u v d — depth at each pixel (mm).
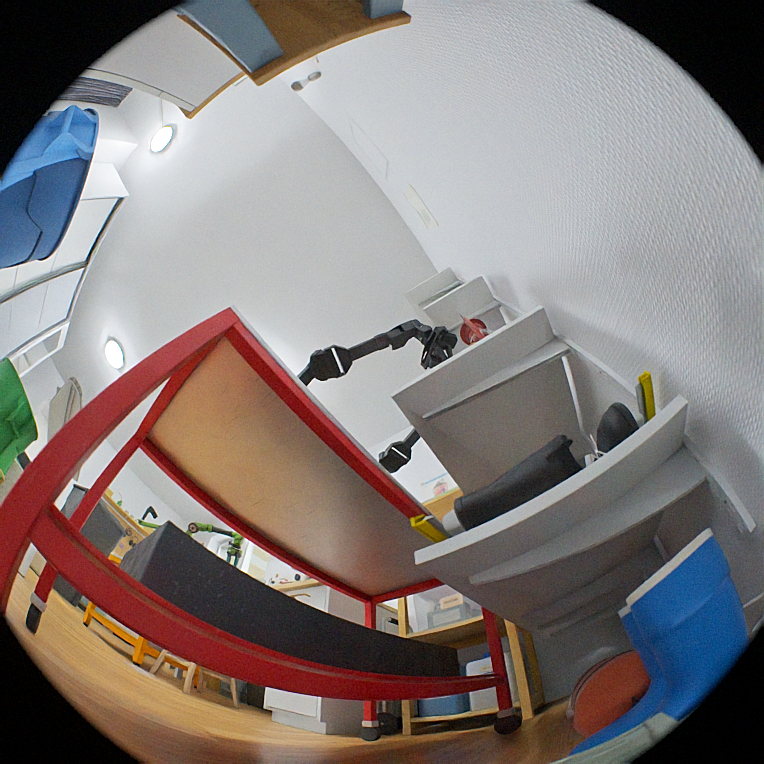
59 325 1690
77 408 780
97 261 1782
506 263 666
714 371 151
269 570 2257
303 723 509
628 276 246
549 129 187
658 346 248
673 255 149
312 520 683
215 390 501
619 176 153
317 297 2225
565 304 480
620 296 287
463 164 466
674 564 105
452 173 554
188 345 303
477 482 816
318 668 205
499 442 745
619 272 260
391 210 1901
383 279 2169
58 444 110
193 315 2228
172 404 515
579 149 174
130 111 903
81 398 773
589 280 346
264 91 1248
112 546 1578
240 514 683
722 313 113
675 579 96
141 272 1955
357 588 894
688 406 218
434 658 441
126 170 1350
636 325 281
